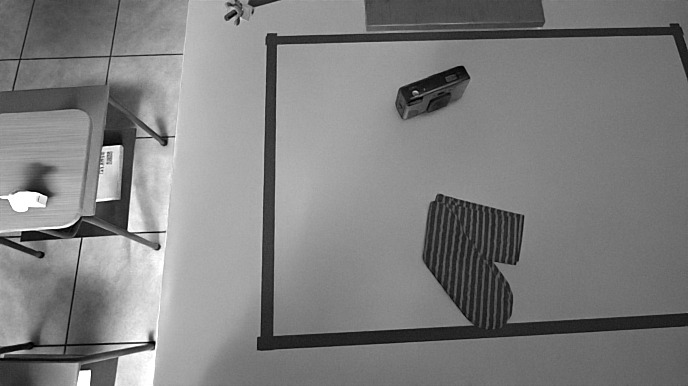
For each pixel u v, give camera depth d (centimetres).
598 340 64.3
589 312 65.6
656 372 63.0
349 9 82.8
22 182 87.8
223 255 67.9
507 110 76.2
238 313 65.2
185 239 68.6
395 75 78.3
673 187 72.0
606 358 63.5
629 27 82.0
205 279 66.7
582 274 67.4
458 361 63.3
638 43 80.9
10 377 98.5
